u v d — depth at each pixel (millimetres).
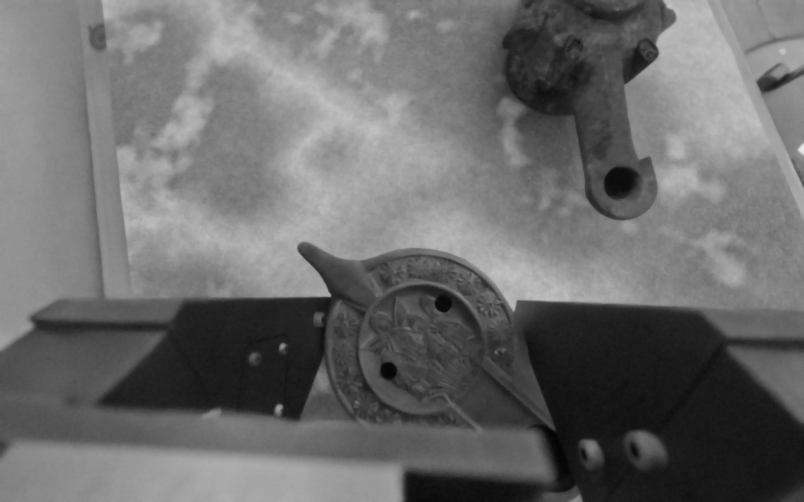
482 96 160
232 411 64
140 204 160
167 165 163
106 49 178
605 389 68
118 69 173
